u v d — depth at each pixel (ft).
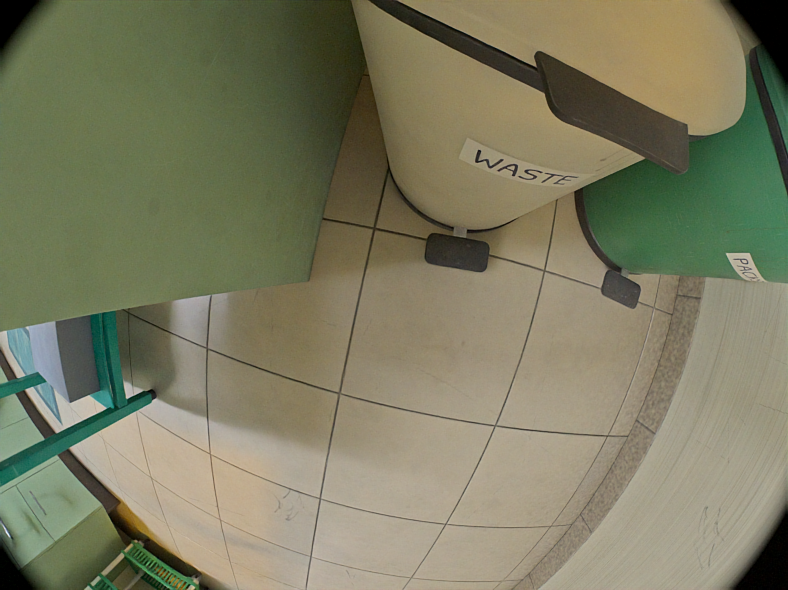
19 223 0.167
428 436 1.692
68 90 0.165
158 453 2.034
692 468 0.833
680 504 0.783
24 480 1.227
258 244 0.978
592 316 1.503
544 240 1.492
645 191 0.827
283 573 2.085
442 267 1.573
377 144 1.530
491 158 0.532
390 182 1.549
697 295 1.176
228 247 0.797
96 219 0.324
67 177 0.235
